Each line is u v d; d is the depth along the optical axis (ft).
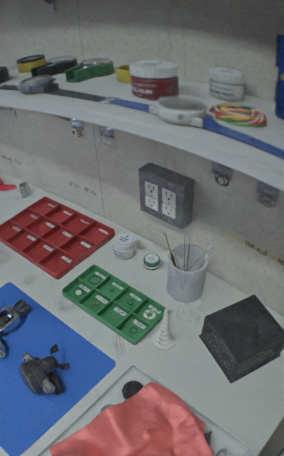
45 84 1.691
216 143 1.160
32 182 3.846
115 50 1.893
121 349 2.447
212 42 1.429
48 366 2.203
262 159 1.077
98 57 2.027
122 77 1.696
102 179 2.982
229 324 2.186
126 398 2.178
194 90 1.579
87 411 2.176
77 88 1.721
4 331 2.542
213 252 2.615
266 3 1.023
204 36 1.428
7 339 2.587
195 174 2.240
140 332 2.497
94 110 1.451
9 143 3.615
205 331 2.325
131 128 1.362
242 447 1.907
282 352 2.267
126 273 2.865
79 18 1.830
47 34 2.115
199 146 1.192
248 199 2.056
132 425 1.995
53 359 2.229
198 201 2.389
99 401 2.215
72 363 2.410
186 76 1.724
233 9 1.175
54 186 3.590
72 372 2.368
